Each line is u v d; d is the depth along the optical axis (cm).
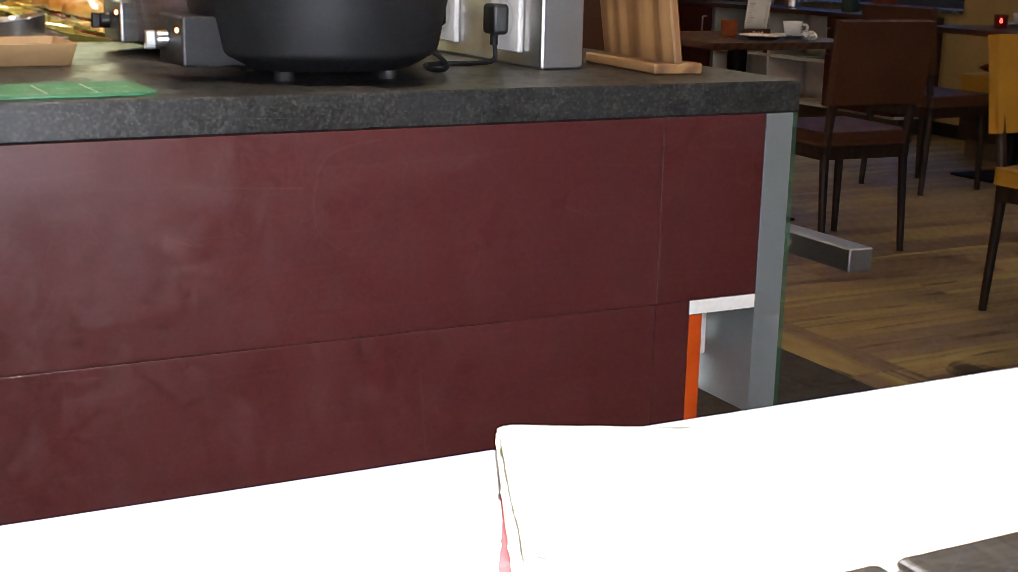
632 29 185.8
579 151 162.1
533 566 39.9
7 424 139.1
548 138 159.8
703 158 170.2
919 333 412.5
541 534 40.7
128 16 188.5
